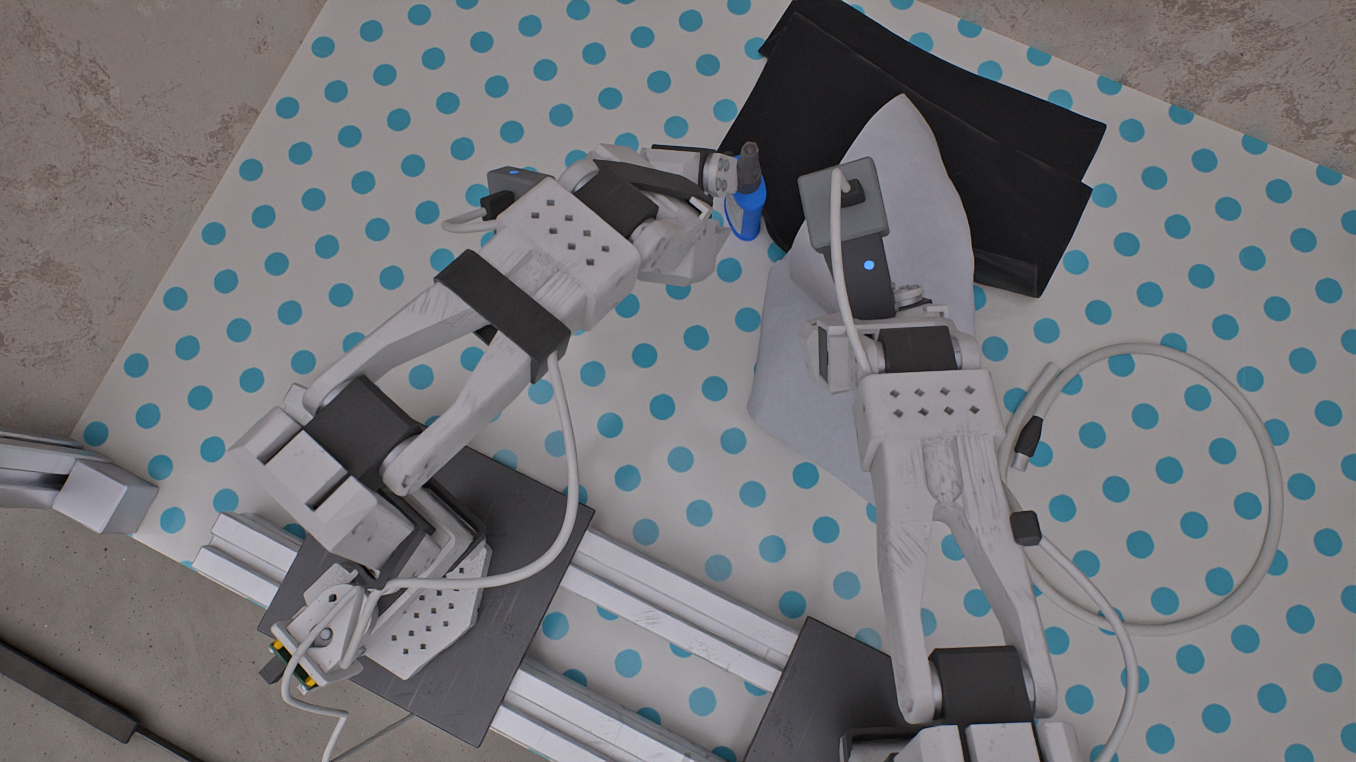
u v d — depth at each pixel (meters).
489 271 0.339
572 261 0.341
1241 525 0.574
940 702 0.301
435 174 0.637
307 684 0.460
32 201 0.504
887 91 0.616
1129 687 0.323
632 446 0.597
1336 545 0.570
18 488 0.537
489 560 0.539
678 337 0.609
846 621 0.572
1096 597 0.323
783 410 0.568
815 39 0.628
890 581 0.322
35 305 0.538
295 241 0.632
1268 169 0.615
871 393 0.349
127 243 0.585
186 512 0.601
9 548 1.529
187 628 1.494
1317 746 0.549
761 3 0.651
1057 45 0.624
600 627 0.577
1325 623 0.562
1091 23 0.590
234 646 1.486
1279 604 0.565
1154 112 0.626
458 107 0.646
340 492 0.294
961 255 0.508
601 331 0.612
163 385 0.617
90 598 1.509
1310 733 0.551
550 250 0.341
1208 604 0.566
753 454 0.594
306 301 0.624
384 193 0.636
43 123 0.489
